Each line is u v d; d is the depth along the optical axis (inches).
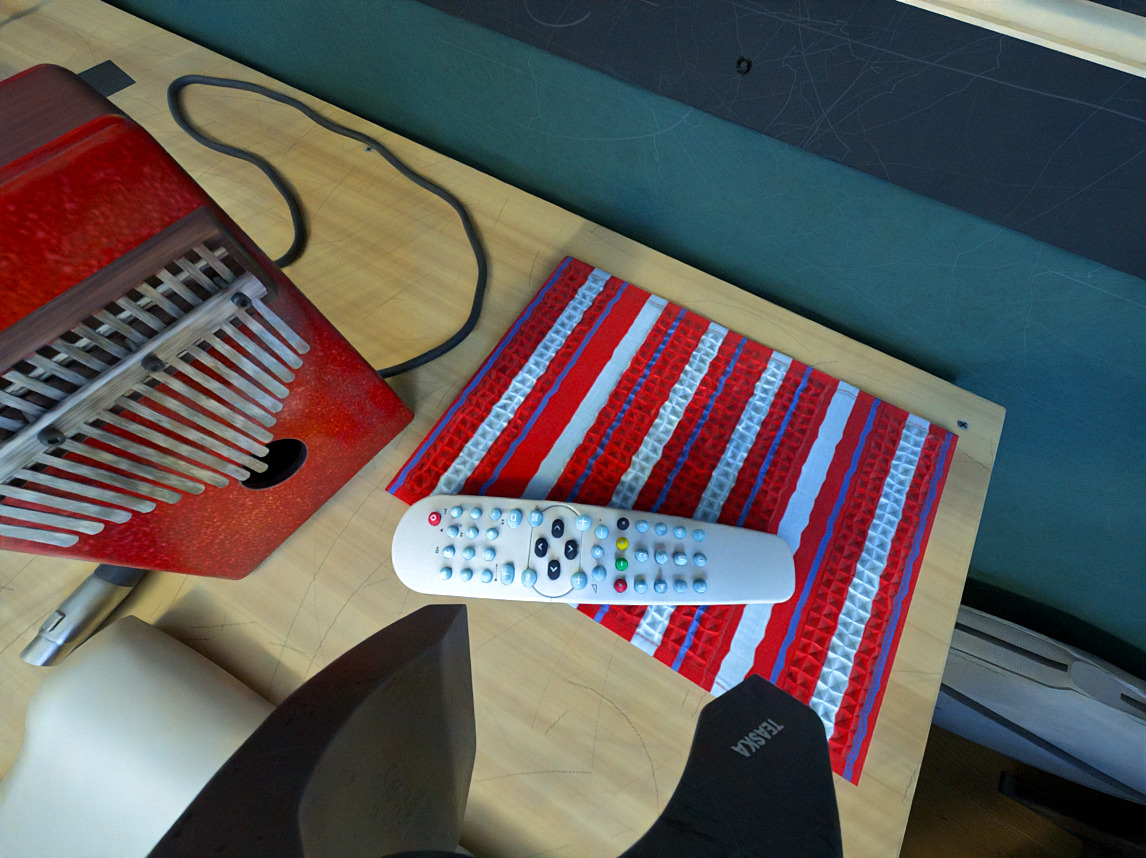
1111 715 16.40
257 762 2.89
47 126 3.85
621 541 8.61
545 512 9.01
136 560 6.88
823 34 7.65
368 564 9.57
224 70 15.56
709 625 9.13
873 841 8.00
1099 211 7.71
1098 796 34.58
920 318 11.80
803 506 10.12
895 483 10.37
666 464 10.40
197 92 15.10
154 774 7.31
